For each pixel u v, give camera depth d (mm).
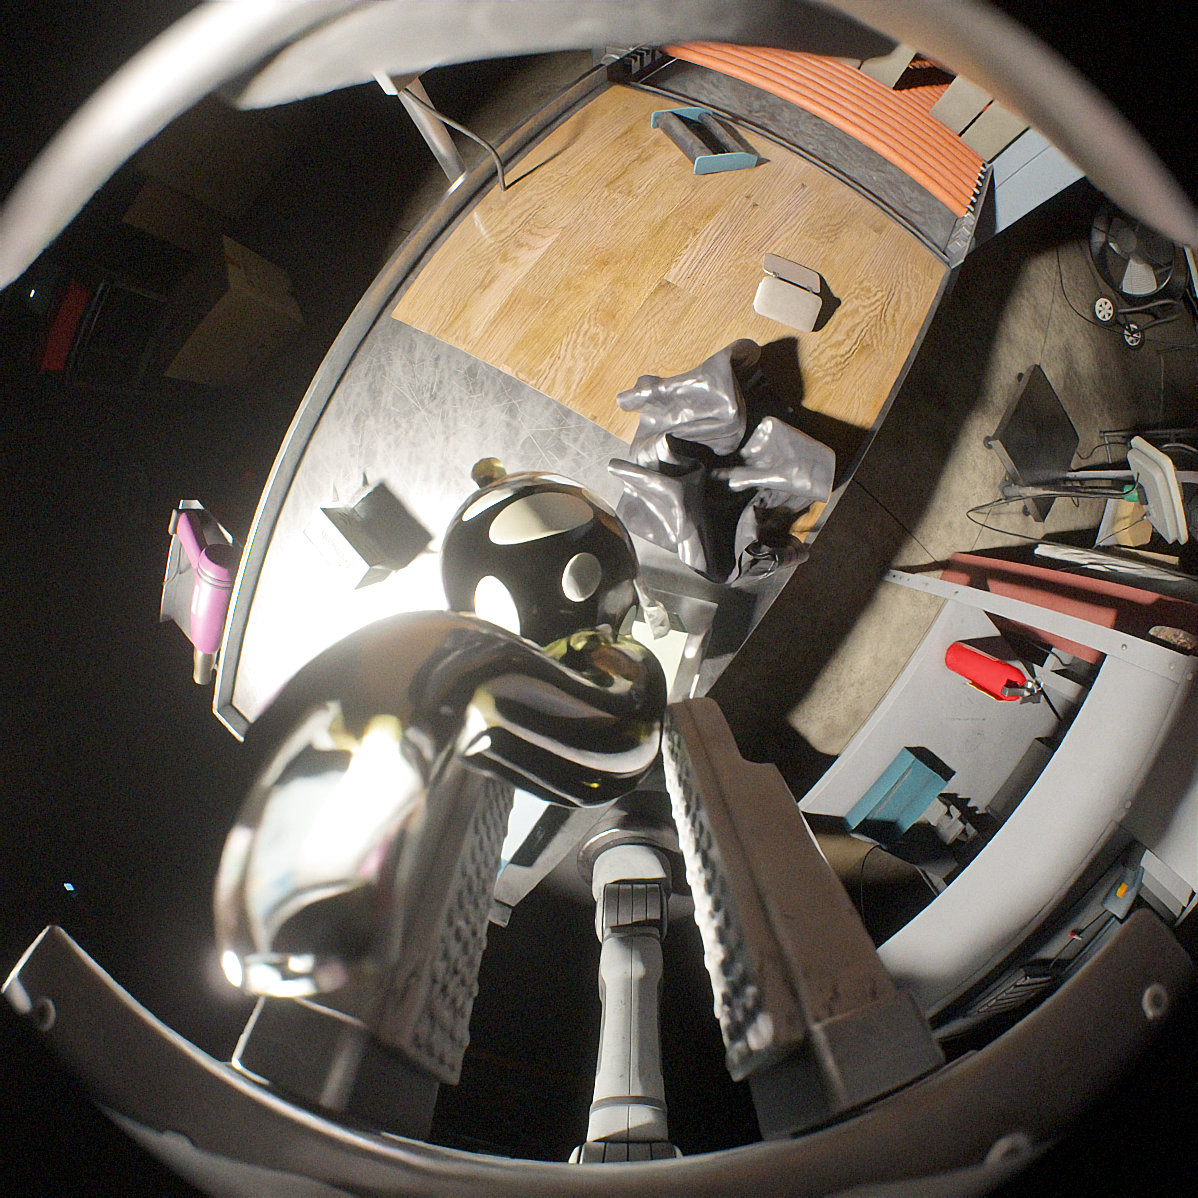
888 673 1229
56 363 460
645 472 345
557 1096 2028
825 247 351
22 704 1287
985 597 700
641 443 396
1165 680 208
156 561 1367
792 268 354
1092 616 513
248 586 468
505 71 830
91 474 1323
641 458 394
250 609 491
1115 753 261
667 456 356
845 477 409
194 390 1194
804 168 323
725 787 59
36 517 1478
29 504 1473
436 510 447
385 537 456
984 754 860
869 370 380
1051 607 652
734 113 357
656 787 864
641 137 333
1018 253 813
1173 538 347
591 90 310
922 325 359
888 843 881
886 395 384
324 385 405
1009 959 246
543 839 520
